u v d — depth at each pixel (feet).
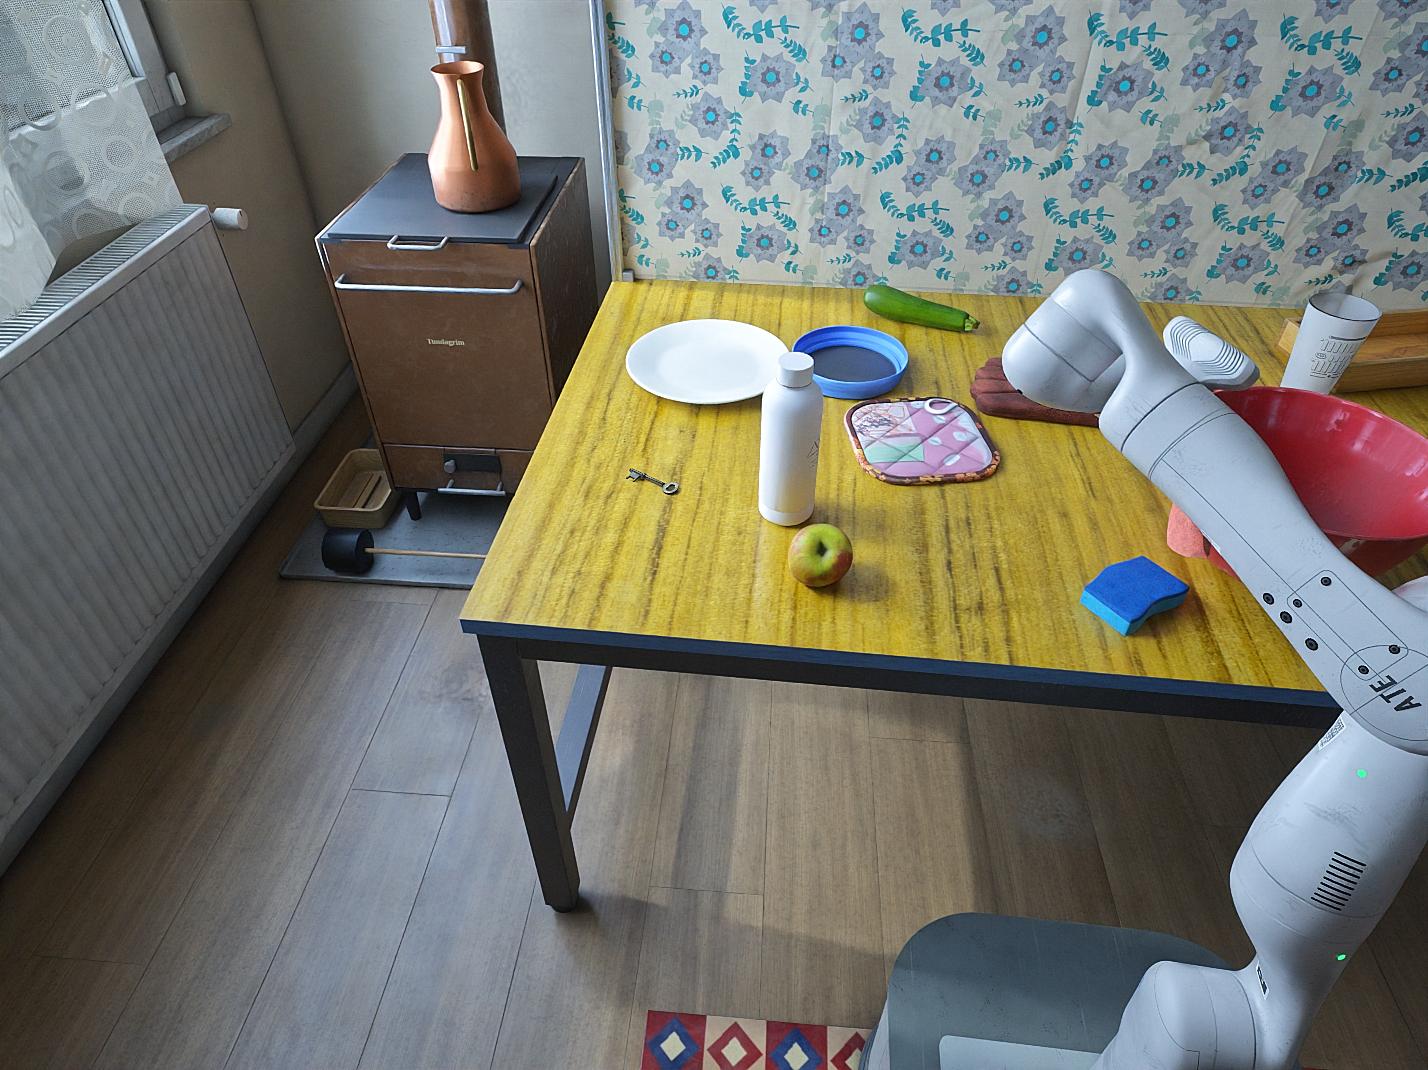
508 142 5.853
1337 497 3.538
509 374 6.241
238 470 6.368
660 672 6.072
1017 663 3.102
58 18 4.603
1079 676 3.094
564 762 4.658
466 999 4.459
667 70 4.691
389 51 7.046
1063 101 4.566
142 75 5.956
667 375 4.534
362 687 5.985
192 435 5.835
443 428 6.594
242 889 4.905
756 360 4.643
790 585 3.405
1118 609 3.177
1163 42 4.347
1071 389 2.199
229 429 6.255
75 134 4.869
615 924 4.746
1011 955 3.631
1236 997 2.446
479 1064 4.234
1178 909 4.793
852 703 5.862
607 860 5.025
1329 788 2.019
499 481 6.879
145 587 5.465
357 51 7.066
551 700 5.894
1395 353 4.657
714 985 4.504
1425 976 4.521
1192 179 4.736
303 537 7.112
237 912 4.806
